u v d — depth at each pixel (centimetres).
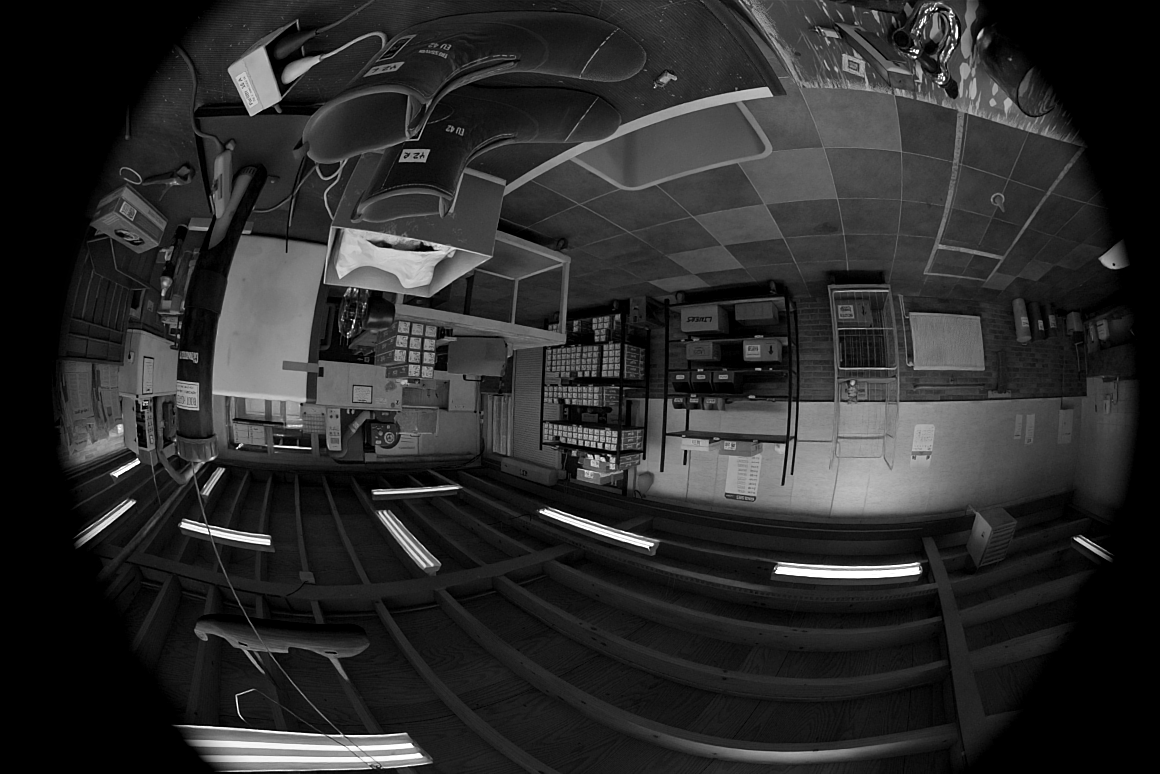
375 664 107.9
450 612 199.0
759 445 322.2
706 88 27.4
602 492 504.8
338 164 34.7
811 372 322.5
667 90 29.3
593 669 160.7
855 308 248.5
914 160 63.3
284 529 225.3
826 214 157.2
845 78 13.9
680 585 276.0
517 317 526.8
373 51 12.8
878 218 134.8
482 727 75.6
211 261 16.0
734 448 313.9
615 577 308.5
